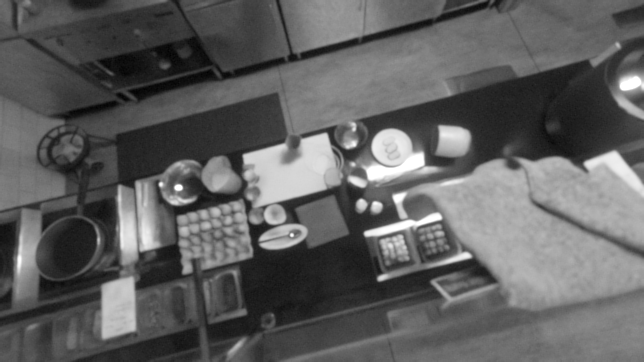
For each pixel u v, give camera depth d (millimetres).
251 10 1770
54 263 1033
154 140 2279
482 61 2247
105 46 1799
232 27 1853
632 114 834
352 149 1173
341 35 2151
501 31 2305
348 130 1181
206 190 1139
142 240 1133
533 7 2338
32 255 1100
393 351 1764
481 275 536
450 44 2310
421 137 1164
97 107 2406
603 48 2194
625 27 2224
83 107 2416
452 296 498
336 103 2246
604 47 2195
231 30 1873
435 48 2311
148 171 2210
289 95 2298
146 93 2408
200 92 2370
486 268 555
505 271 492
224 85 2370
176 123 2305
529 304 530
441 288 535
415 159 1142
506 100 1179
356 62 2332
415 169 1126
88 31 1687
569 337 1716
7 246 1068
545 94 1172
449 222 569
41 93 2017
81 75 1962
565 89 1058
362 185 1078
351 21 2045
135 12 1602
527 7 2343
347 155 1168
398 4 2003
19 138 2013
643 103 828
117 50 1843
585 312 1744
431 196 601
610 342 1697
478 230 557
